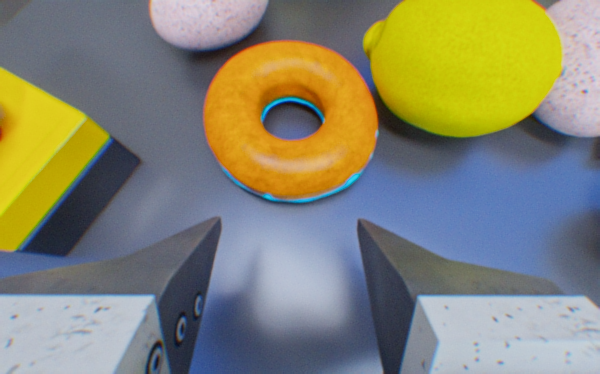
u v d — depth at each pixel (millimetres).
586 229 184
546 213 187
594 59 157
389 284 87
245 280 174
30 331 57
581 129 175
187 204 188
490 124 159
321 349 164
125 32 228
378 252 99
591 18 161
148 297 65
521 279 78
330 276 175
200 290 100
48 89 213
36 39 226
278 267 177
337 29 230
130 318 61
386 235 109
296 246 180
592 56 158
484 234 183
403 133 203
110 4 236
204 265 104
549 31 141
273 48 178
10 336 56
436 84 150
